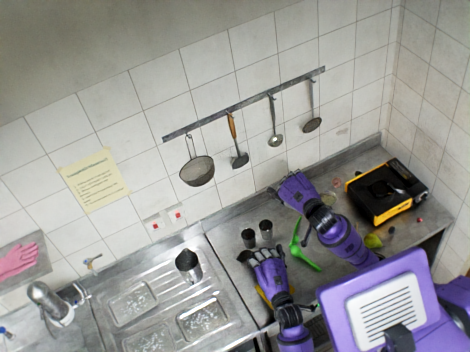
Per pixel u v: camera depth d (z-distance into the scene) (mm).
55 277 2177
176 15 1558
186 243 2426
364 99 2344
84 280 2265
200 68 1756
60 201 1877
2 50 1356
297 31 1846
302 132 2294
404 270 1262
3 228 1828
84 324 2203
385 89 2368
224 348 2032
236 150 2163
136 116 1771
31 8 1314
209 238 2425
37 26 1360
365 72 2206
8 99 1474
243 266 2193
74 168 1795
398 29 2094
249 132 2121
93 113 1671
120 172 1925
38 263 1806
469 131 1958
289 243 2334
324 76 2096
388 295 1236
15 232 1872
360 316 1230
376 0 1920
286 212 2459
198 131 1972
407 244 2227
